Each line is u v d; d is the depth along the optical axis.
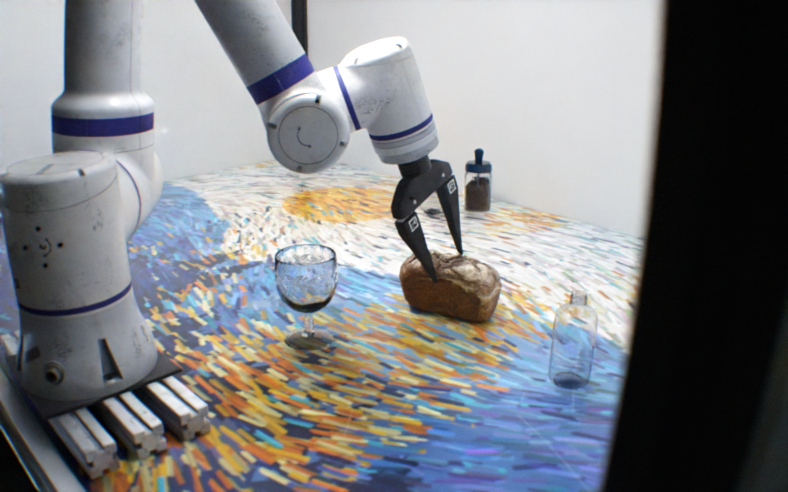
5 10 1.588
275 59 0.794
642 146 1.490
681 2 0.138
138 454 0.759
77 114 0.888
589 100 1.563
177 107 2.036
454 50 1.823
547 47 1.609
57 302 0.776
